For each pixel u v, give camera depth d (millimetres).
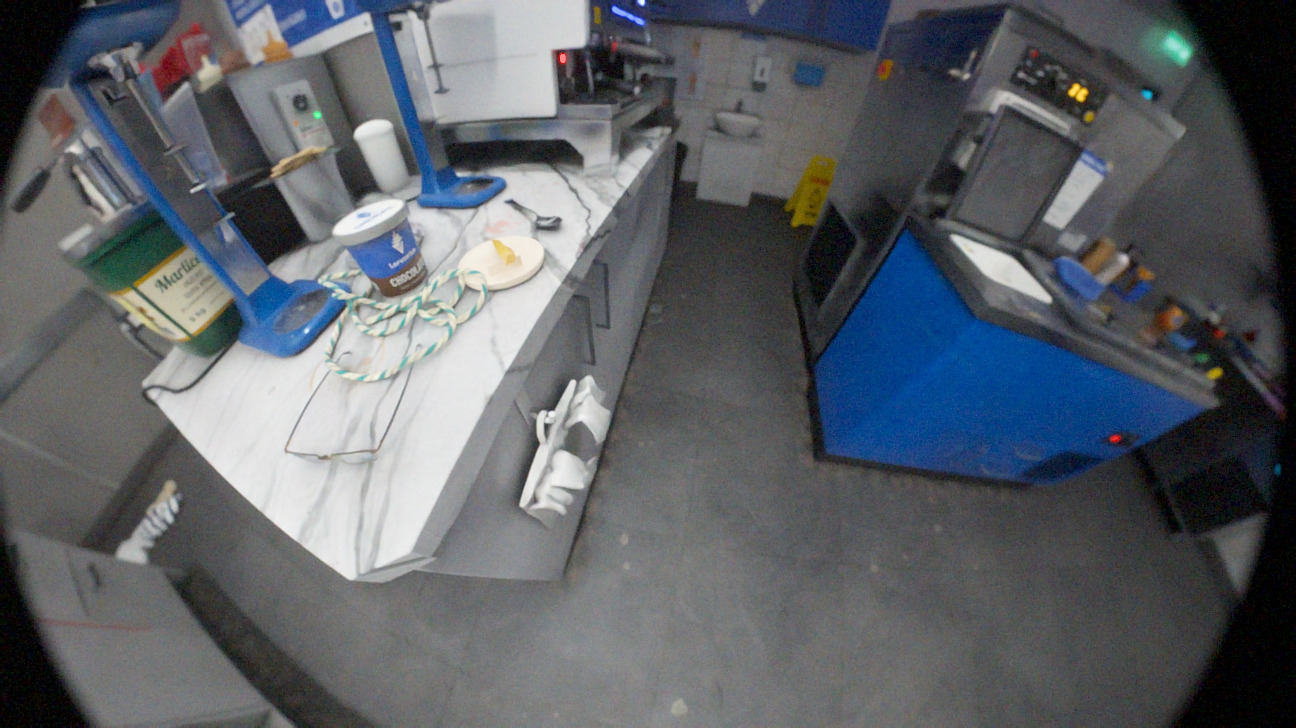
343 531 185
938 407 703
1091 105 327
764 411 1305
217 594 637
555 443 435
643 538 978
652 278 1519
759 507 1044
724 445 1203
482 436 268
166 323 220
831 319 1204
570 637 775
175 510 764
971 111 489
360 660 644
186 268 228
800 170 2435
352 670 619
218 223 212
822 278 1343
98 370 609
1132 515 781
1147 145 293
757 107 2141
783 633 774
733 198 2651
